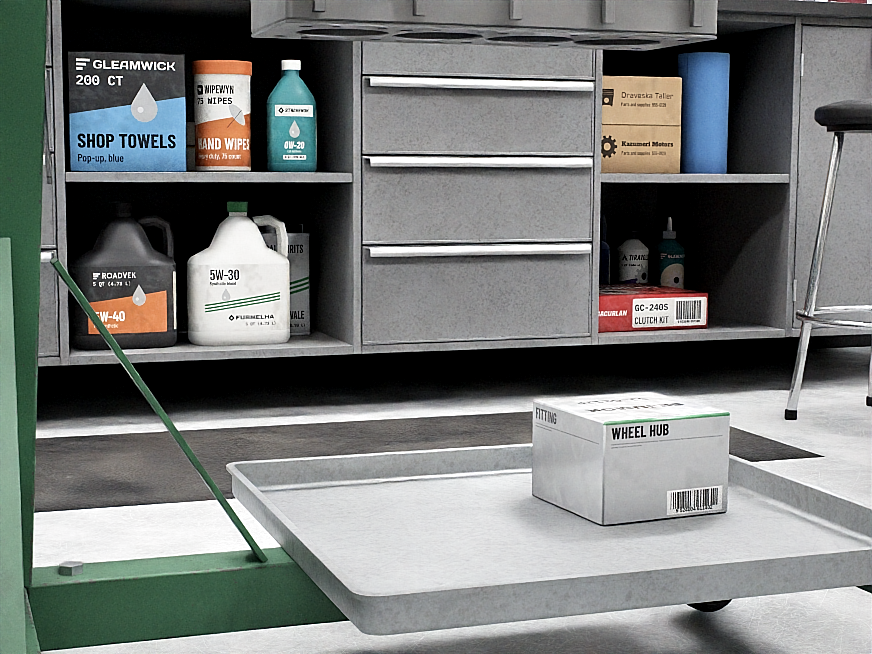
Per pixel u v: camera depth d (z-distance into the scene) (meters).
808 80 3.356
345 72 3.054
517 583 1.130
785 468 2.550
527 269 3.177
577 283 3.220
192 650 1.576
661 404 1.536
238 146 3.043
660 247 3.750
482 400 3.285
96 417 3.041
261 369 3.723
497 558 1.322
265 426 2.875
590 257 3.221
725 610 1.727
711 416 1.480
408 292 3.093
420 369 3.788
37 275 1.211
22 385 1.216
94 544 2.017
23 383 1.216
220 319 3.043
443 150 3.085
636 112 3.324
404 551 1.344
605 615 1.706
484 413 3.110
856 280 3.457
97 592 1.261
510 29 1.283
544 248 3.162
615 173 3.325
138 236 2.986
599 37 1.342
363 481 1.632
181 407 3.172
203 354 2.963
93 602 1.260
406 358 3.849
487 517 1.477
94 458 2.552
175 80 2.979
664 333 3.320
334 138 3.154
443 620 1.119
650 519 1.462
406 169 3.062
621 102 3.310
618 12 1.315
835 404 3.249
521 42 1.409
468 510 1.507
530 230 3.170
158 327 3.004
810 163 3.382
